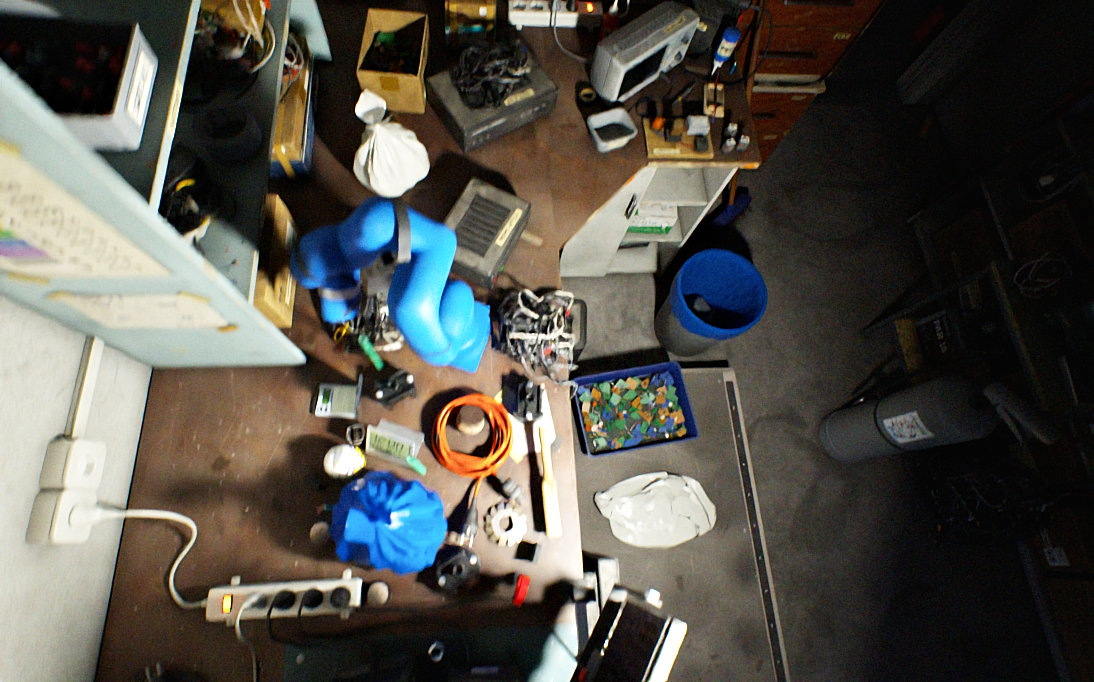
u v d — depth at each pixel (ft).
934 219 8.222
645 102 5.160
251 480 3.780
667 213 6.432
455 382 4.119
